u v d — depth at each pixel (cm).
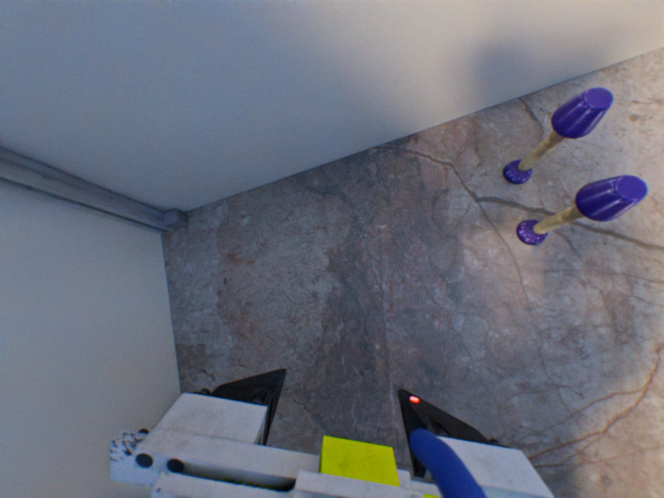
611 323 37.0
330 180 48.0
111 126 29.1
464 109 44.7
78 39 20.9
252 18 22.9
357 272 43.9
